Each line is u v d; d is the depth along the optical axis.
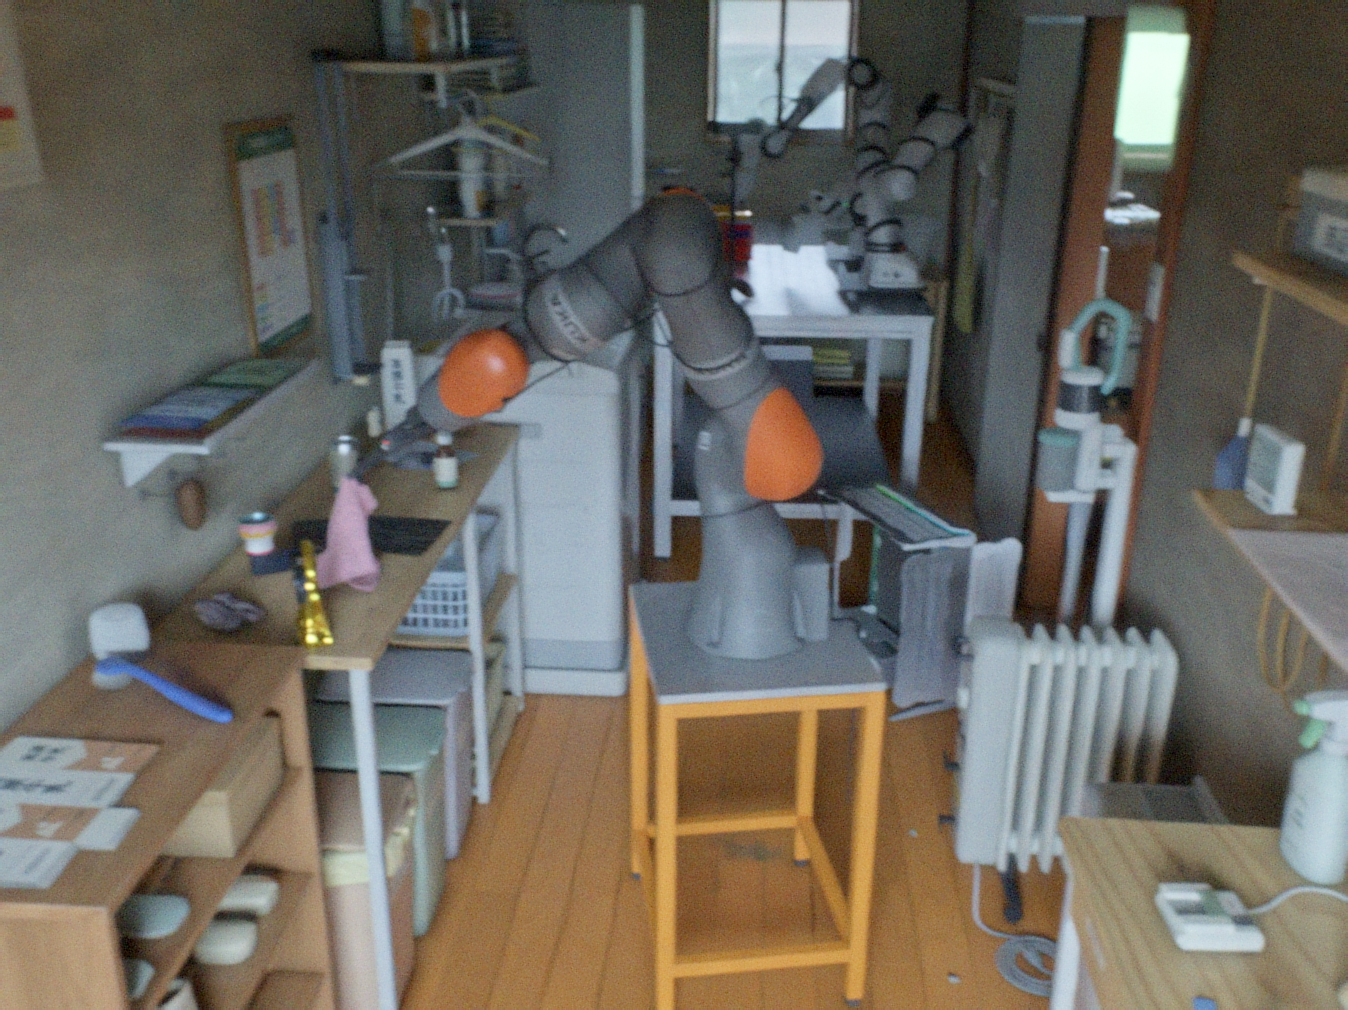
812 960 2.366
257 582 2.288
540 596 3.456
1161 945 1.559
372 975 2.308
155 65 2.078
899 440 5.676
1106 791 2.140
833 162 6.021
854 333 4.068
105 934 1.401
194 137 2.221
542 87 4.185
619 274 1.985
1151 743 2.539
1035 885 2.763
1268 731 2.160
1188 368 2.623
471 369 2.038
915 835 2.921
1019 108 4.275
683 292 1.893
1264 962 1.535
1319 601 1.297
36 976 1.430
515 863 2.818
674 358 5.396
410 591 2.256
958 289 5.335
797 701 2.161
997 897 2.724
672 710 2.132
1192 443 2.582
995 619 2.553
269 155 2.527
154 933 1.627
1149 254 4.242
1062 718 2.522
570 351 2.012
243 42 2.413
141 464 2.000
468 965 2.517
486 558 3.072
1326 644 1.212
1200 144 2.609
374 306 3.252
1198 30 2.593
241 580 2.296
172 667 1.885
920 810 3.018
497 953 2.549
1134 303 4.303
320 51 2.679
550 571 3.427
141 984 1.541
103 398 1.945
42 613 1.803
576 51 4.889
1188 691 2.556
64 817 1.523
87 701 1.792
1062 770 2.553
